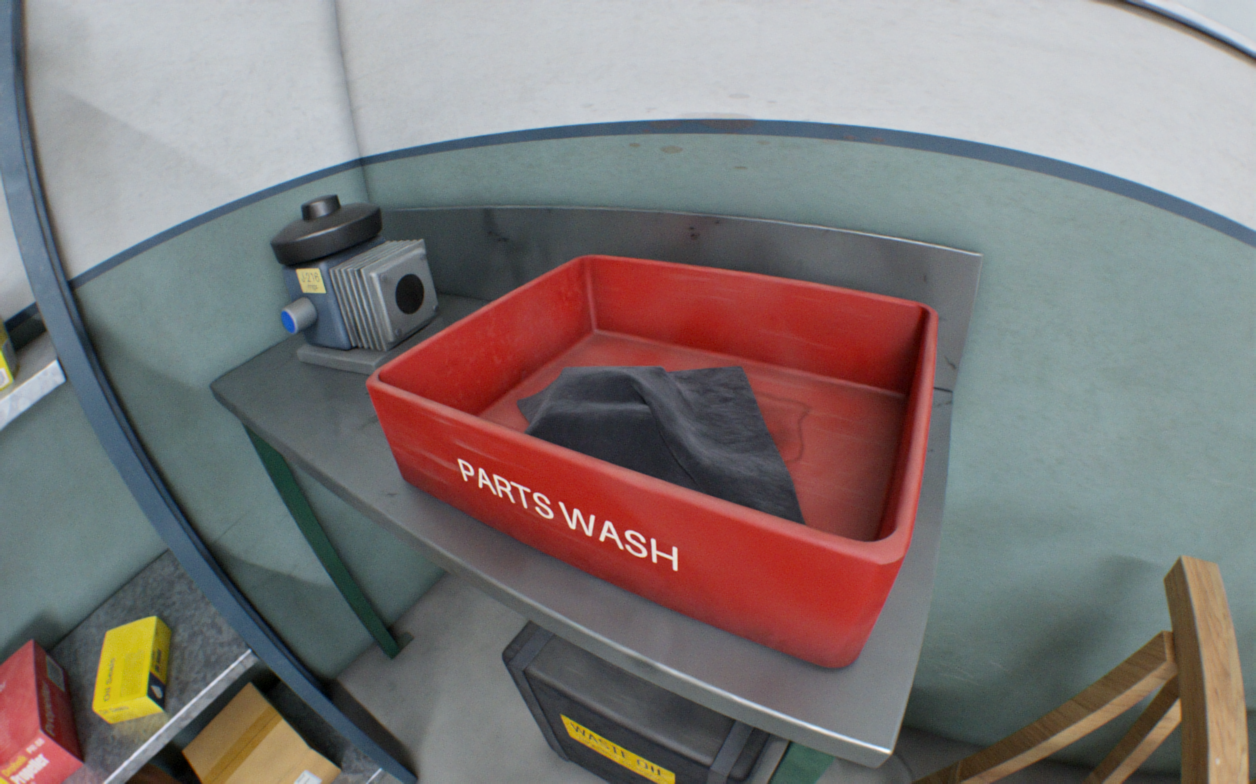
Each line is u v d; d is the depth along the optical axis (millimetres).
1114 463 429
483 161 730
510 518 380
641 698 634
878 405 491
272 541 898
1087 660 545
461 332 493
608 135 604
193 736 725
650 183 611
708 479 405
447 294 901
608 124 596
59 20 295
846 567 228
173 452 692
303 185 801
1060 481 485
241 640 543
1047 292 411
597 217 651
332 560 943
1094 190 332
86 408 331
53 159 392
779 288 519
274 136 719
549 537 362
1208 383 314
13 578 411
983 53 334
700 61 495
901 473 275
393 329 637
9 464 414
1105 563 479
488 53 622
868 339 490
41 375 282
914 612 299
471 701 1037
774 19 428
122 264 551
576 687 655
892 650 279
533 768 897
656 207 625
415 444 408
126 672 429
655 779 679
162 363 651
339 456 512
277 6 616
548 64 589
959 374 513
